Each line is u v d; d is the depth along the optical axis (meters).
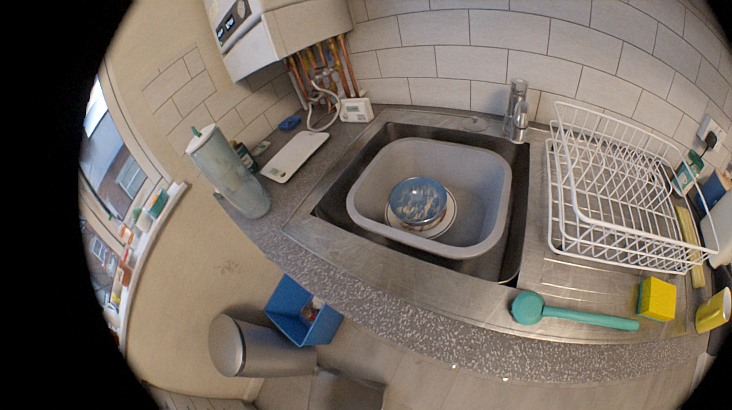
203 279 0.463
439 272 0.291
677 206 0.236
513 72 0.446
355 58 0.587
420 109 0.634
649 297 0.147
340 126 0.637
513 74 0.451
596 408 0.329
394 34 0.483
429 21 0.423
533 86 0.449
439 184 0.539
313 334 0.744
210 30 0.300
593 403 0.368
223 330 0.417
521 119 0.259
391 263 0.309
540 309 0.202
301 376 0.729
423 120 0.580
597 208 0.309
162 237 0.296
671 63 0.157
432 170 0.597
